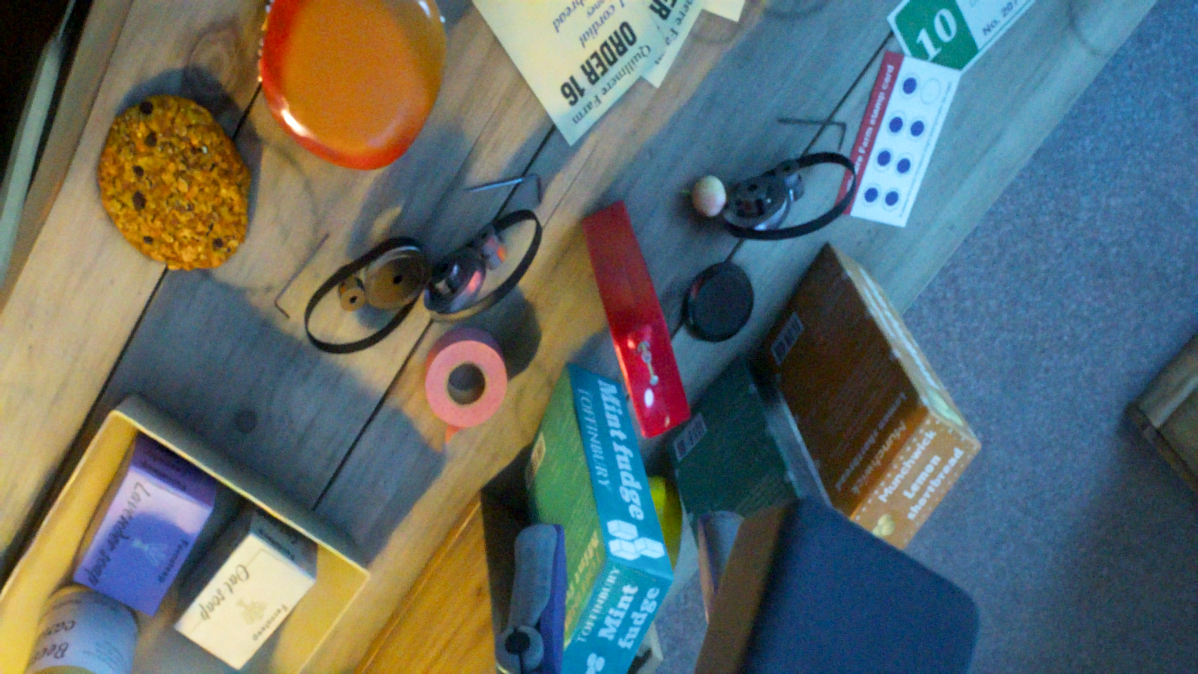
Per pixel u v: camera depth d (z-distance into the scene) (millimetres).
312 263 600
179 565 637
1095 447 2134
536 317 644
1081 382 2042
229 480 618
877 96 614
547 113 584
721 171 620
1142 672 2523
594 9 559
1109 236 1887
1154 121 1790
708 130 606
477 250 617
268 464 658
